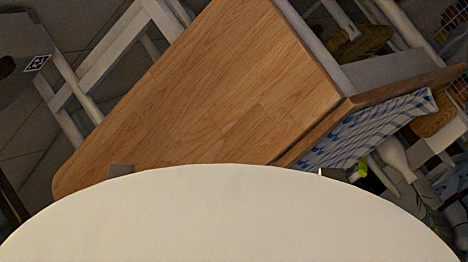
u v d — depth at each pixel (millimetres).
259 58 1893
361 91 1976
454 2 3675
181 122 2028
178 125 2034
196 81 1988
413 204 3854
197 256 102
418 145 3025
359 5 3842
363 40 2756
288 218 111
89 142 2186
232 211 111
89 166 2199
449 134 2384
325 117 1862
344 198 120
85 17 2575
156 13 2079
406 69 2219
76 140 2383
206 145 2001
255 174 122
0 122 2830
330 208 115
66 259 107
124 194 118
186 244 104
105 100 3251
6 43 2115
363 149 2312
